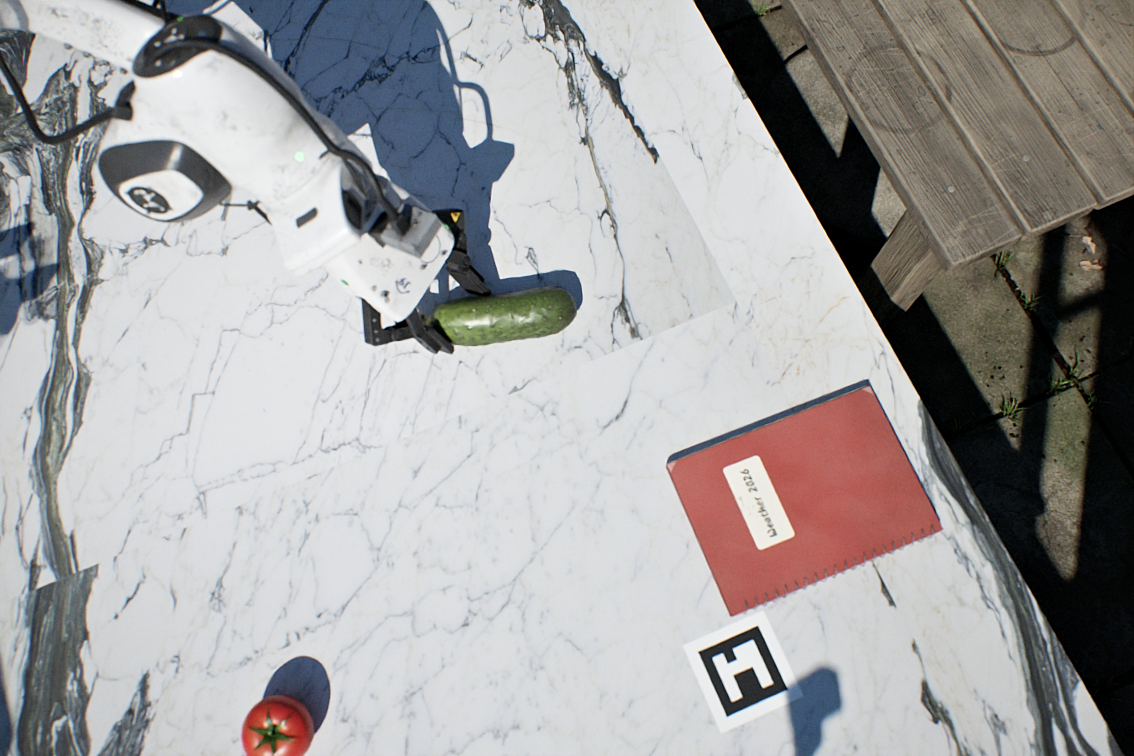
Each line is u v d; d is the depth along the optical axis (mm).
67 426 946
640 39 1087
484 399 954
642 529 914
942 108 1056
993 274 1777
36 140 1047
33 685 870
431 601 893
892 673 873
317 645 881
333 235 759
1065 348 1733
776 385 959
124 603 893
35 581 899
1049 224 1002
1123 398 1704
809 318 981
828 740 855
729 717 861
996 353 1729
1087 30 1075
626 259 1002
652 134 1049
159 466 933
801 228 1013
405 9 1100
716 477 917
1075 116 1040
